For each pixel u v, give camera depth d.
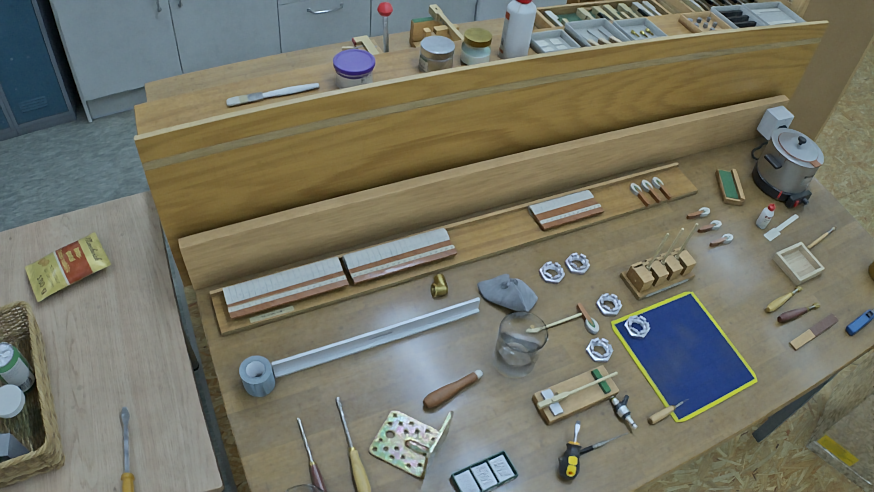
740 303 1.285
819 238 1.429
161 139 0.954
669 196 1.450
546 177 1.401
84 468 1.034
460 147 1.271
